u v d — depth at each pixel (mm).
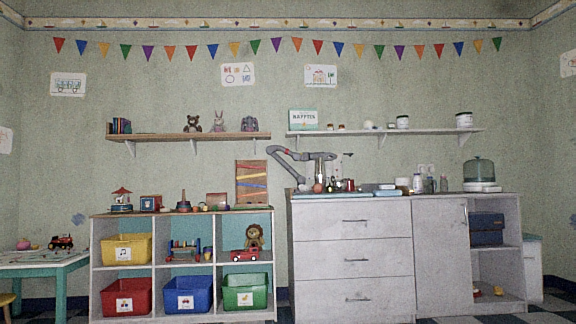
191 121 2289
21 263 1792
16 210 2286
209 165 2407
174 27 2466
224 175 2408
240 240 2361
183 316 1963
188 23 2474
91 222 1969
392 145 2497
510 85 2587
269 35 2504
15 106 2300
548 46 2475
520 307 2025
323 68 2508
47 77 2386
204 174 2400
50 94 2376
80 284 2296
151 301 2048
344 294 1878
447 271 1983
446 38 2584
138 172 2374
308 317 1858
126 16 2451
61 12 2426
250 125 2272
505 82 2586
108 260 1992
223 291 2013
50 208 2321
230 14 2498
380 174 2475
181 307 1992
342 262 1891
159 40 2453
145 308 1987
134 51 2436
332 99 2496
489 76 2582
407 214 1933
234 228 2365
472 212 2238
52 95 2377
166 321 1982
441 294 1970
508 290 2150
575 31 2261
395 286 1898
